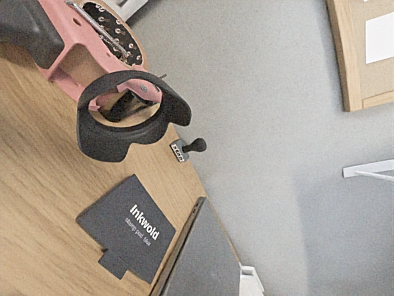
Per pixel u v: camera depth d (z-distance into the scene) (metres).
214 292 0.218
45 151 0.101
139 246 0.133
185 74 0.273
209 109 0.290
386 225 0.270
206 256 0.231
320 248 0.355
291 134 0.260
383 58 0.163
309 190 0.295
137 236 0.135
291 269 0.431
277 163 0.293
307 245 0.365
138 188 0.157
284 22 0.191
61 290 0.084
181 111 0.151
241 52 0.227
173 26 0.239
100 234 0.106
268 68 0.226
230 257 0.327
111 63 0.111
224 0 0.200
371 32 0.156
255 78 0.239
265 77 0.233
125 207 0.134
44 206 0.092
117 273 0.106
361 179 0.250
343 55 0.174
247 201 0.360
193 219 0.246
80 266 0.098
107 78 0.093
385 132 0.206
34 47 0.086
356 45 0.168
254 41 0.214
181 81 0.281
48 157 0.102
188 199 0.277
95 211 0.108
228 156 0.322
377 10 0.146
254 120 0.272
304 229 0.344
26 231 0.079
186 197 0.272
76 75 0.125
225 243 0.323
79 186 0.117
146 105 0.145
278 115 0.254
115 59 0.117
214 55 0.242
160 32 0.249
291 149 0.272
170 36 0.248
